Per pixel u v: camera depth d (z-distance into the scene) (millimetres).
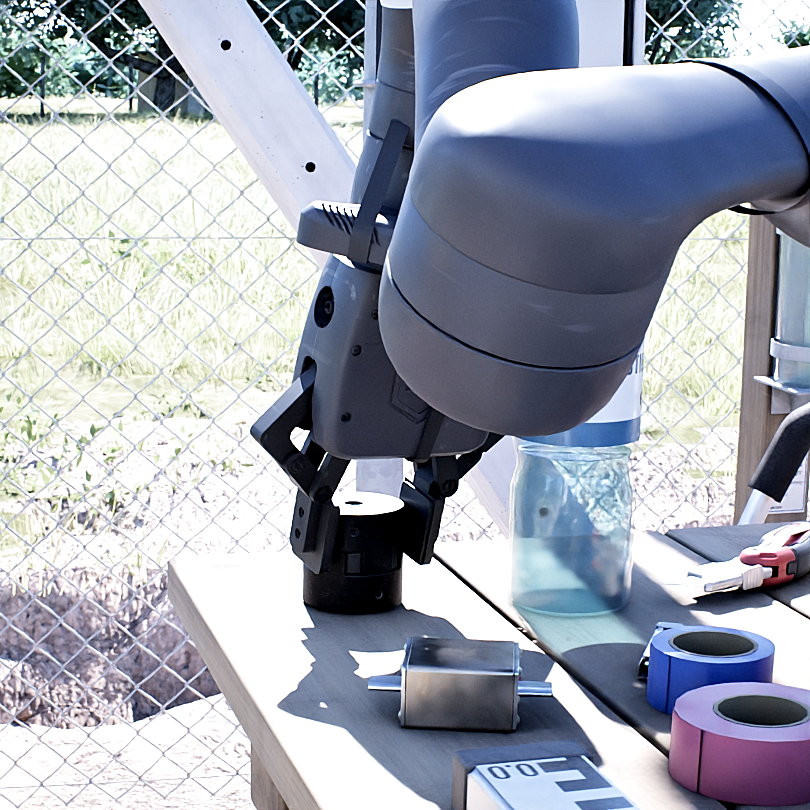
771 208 664
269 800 837
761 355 2325
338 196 2352
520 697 829
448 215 562
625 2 1661
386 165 850
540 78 592
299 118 2318
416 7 745
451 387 590
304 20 46692
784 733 706
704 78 625
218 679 907
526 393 585
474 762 677
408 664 780
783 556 1017
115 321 7230
